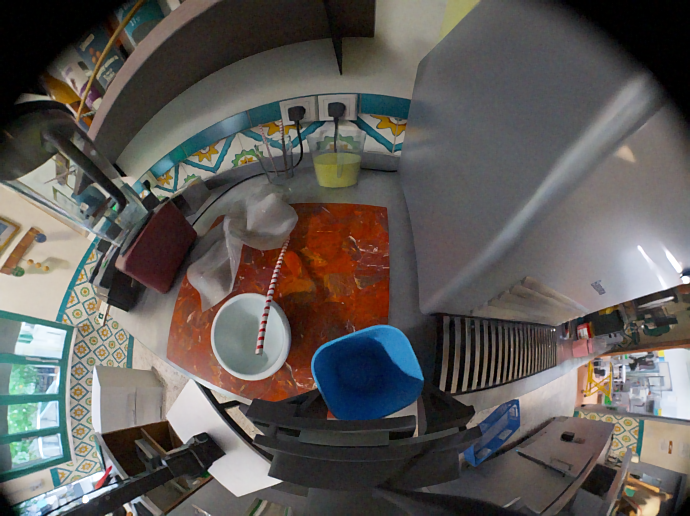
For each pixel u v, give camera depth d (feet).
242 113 0.403
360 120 0.647
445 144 0.273
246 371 0.547
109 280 0.412
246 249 0.848
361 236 0.863
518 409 2.340
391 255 0.841
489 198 0.204
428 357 0.586
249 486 0.702
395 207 0.968
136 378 1.965
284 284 0.777
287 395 0.627
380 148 0.952
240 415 2.993
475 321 0.576
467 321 0.576
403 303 0.763
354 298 0.757
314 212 0.927
